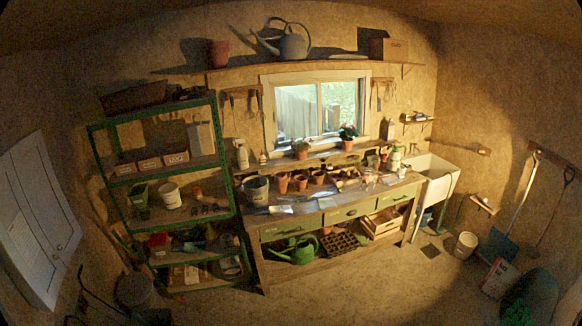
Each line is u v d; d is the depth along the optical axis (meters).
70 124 1.223
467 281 1.727
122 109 1.232
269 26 1.562
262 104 1.792
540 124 1.131
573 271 0.616
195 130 1.477
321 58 1.717
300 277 1.983
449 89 2.108
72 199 1.159
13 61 0.433
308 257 1.969
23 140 0.532
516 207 1.475
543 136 1.118
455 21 1.631
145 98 1.261
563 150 0.911
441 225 2.549
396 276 2.004
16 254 0.350
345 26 1.724
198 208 1.699
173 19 1.316
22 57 0.523
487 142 1.767
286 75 1.752
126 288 1.382
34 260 0.471
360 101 2.115
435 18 1.727
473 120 1.892
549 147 1.066
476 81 1.735
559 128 0.927
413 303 1.685
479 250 1.858
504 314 0.974
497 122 1.606
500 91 1.490
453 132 2.192
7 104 0.464
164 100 1.327
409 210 2.125
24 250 0.419
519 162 1.419
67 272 0.868
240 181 1.997
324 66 1.826
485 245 1.771
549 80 0.923
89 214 1.356
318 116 2.035
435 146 2.506
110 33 1.172
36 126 0.793
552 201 1.051
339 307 1.784
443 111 2.272
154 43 1.343
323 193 1.852
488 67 1.544
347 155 2.237
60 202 0.811
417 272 1.996
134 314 1.183
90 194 1.433
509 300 1.004
